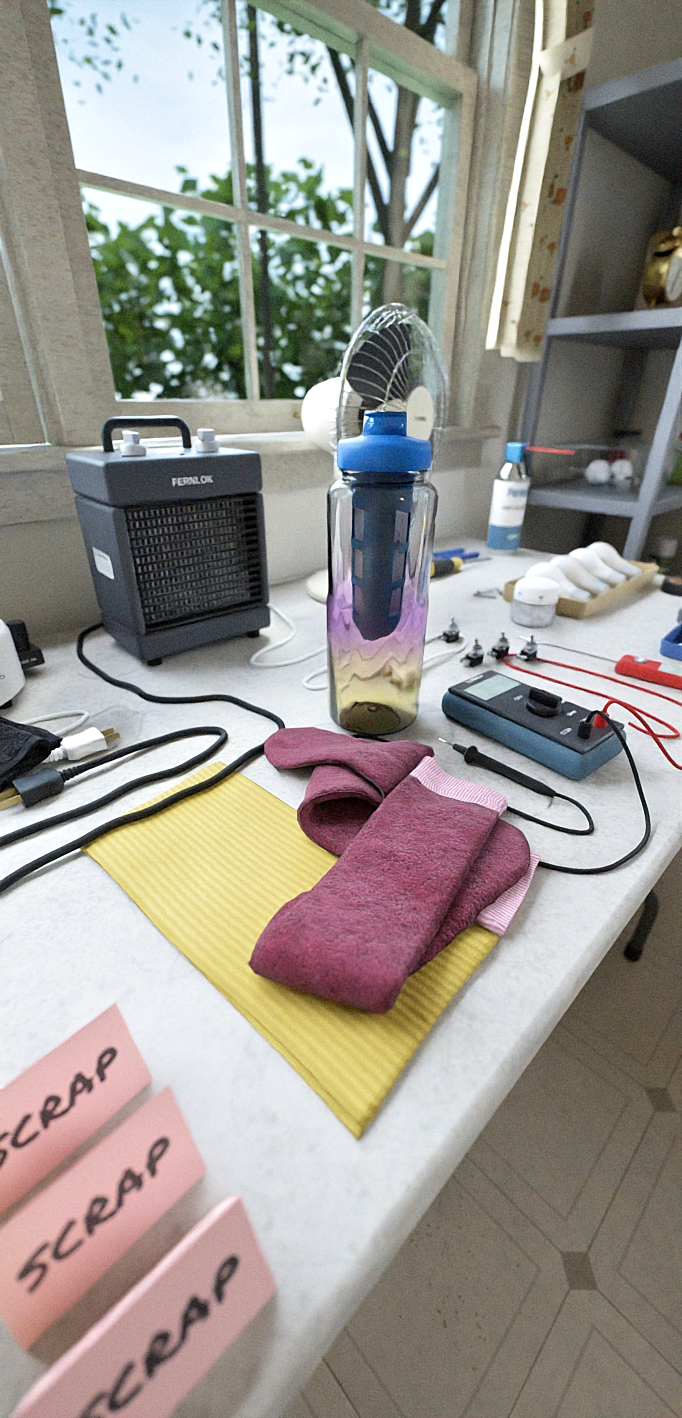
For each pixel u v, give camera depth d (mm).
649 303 1167
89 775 484
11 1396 183
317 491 1031
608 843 412
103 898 365
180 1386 182
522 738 500
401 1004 298
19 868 377
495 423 1331
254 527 692
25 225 612
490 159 1037
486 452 1349
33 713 578
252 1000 300
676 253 1100
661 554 1678
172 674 661
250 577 709
